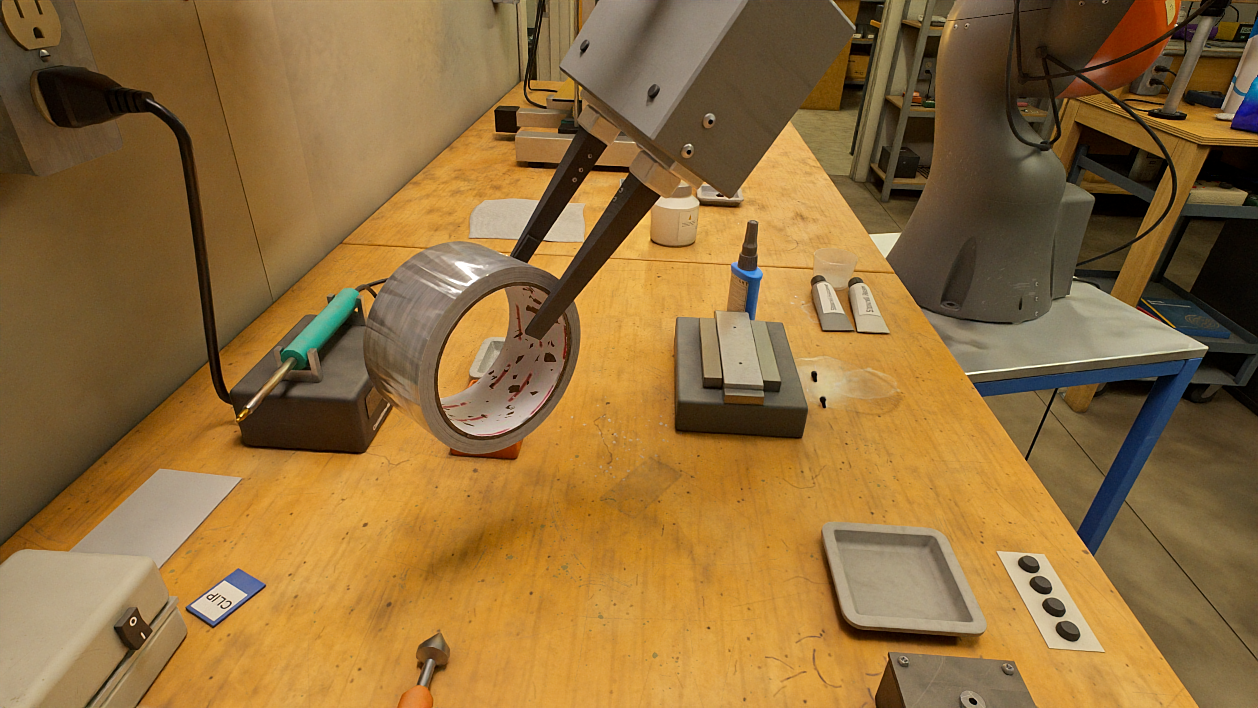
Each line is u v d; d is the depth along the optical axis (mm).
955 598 394
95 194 470
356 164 872
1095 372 873
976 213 904
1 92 350
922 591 403
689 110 281
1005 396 2237
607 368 608
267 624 371
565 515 450
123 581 321
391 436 514
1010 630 386
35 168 371
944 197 932
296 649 359
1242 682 1373
